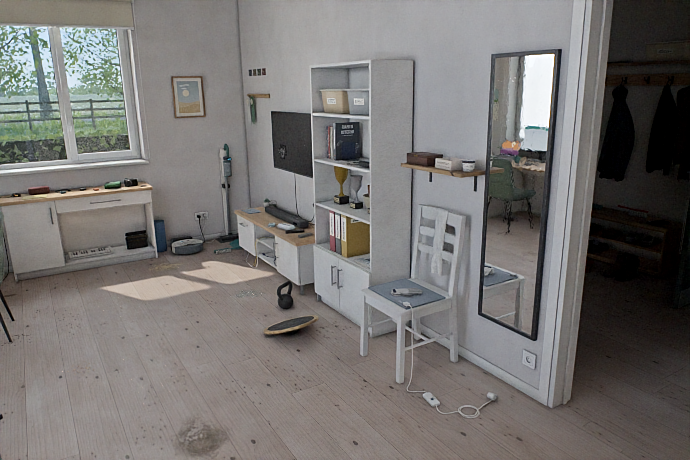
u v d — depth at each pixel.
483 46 2.867
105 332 3.832
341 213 3.791
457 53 3.042
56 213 4.944
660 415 2.756
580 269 2.670
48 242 4.944
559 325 2.716
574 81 2.426
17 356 3.498
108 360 3.431
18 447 2.592
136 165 5.558
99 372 3.285
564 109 2.500
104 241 5.539
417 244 3.449
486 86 2.893
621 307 4.102
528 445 2.551
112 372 3.283
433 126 3.315
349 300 3.835
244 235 5.369
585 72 2.378
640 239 4.961
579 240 2.631
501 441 2.585
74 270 5.162
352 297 3.791
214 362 3.388
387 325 3.737
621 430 2.645
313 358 3.418
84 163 5.456
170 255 5.602
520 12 2.628
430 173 3.400
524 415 2.785
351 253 3.865
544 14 2.512
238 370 3.287
